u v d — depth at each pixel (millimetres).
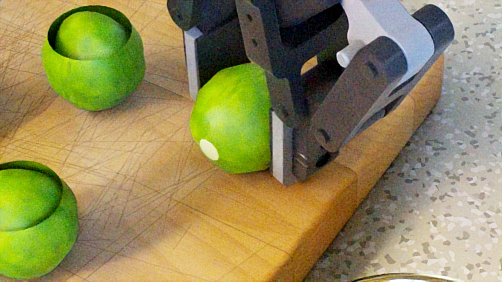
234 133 410
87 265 408
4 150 445
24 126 453
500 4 525
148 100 460
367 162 439
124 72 439
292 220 419
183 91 463
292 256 410
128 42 439
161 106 458
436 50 336
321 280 429
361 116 350
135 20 491
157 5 497
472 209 449
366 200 453
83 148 444
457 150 469
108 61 434
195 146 444
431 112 483
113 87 440
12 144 447
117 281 403
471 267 431
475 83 493
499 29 515
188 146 444
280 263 407
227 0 415
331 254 437
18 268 388
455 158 466
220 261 408
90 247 413
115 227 419
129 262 409
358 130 375
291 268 412
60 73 437
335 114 362
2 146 446
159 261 409
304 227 417
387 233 442
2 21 493
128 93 451
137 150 443
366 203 452
